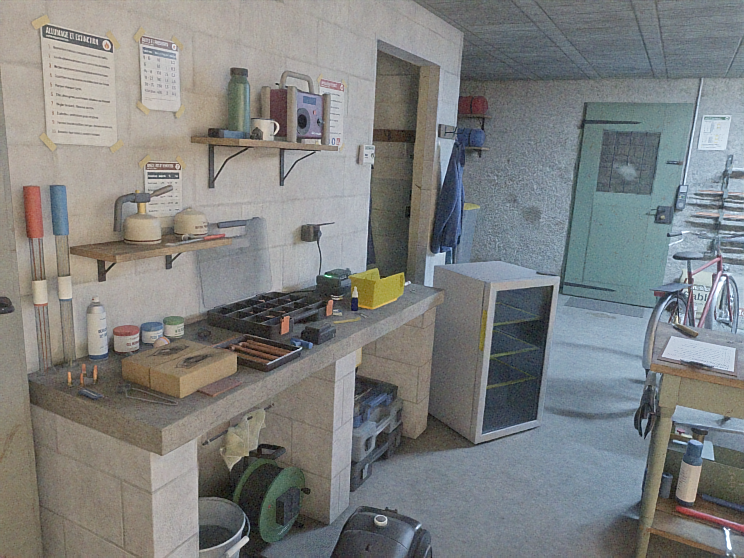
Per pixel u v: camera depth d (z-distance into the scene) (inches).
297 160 93.74
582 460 110.59
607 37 154.71
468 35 161.69
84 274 66.36
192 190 79.12
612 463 110.08
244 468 81.05
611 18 134.69
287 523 82.94
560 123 239.71
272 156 93.26
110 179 67.47
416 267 161.38
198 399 57.89
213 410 57.21
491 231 261.44
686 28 140.28
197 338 75.58
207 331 75.40
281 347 72.72
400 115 165.59
